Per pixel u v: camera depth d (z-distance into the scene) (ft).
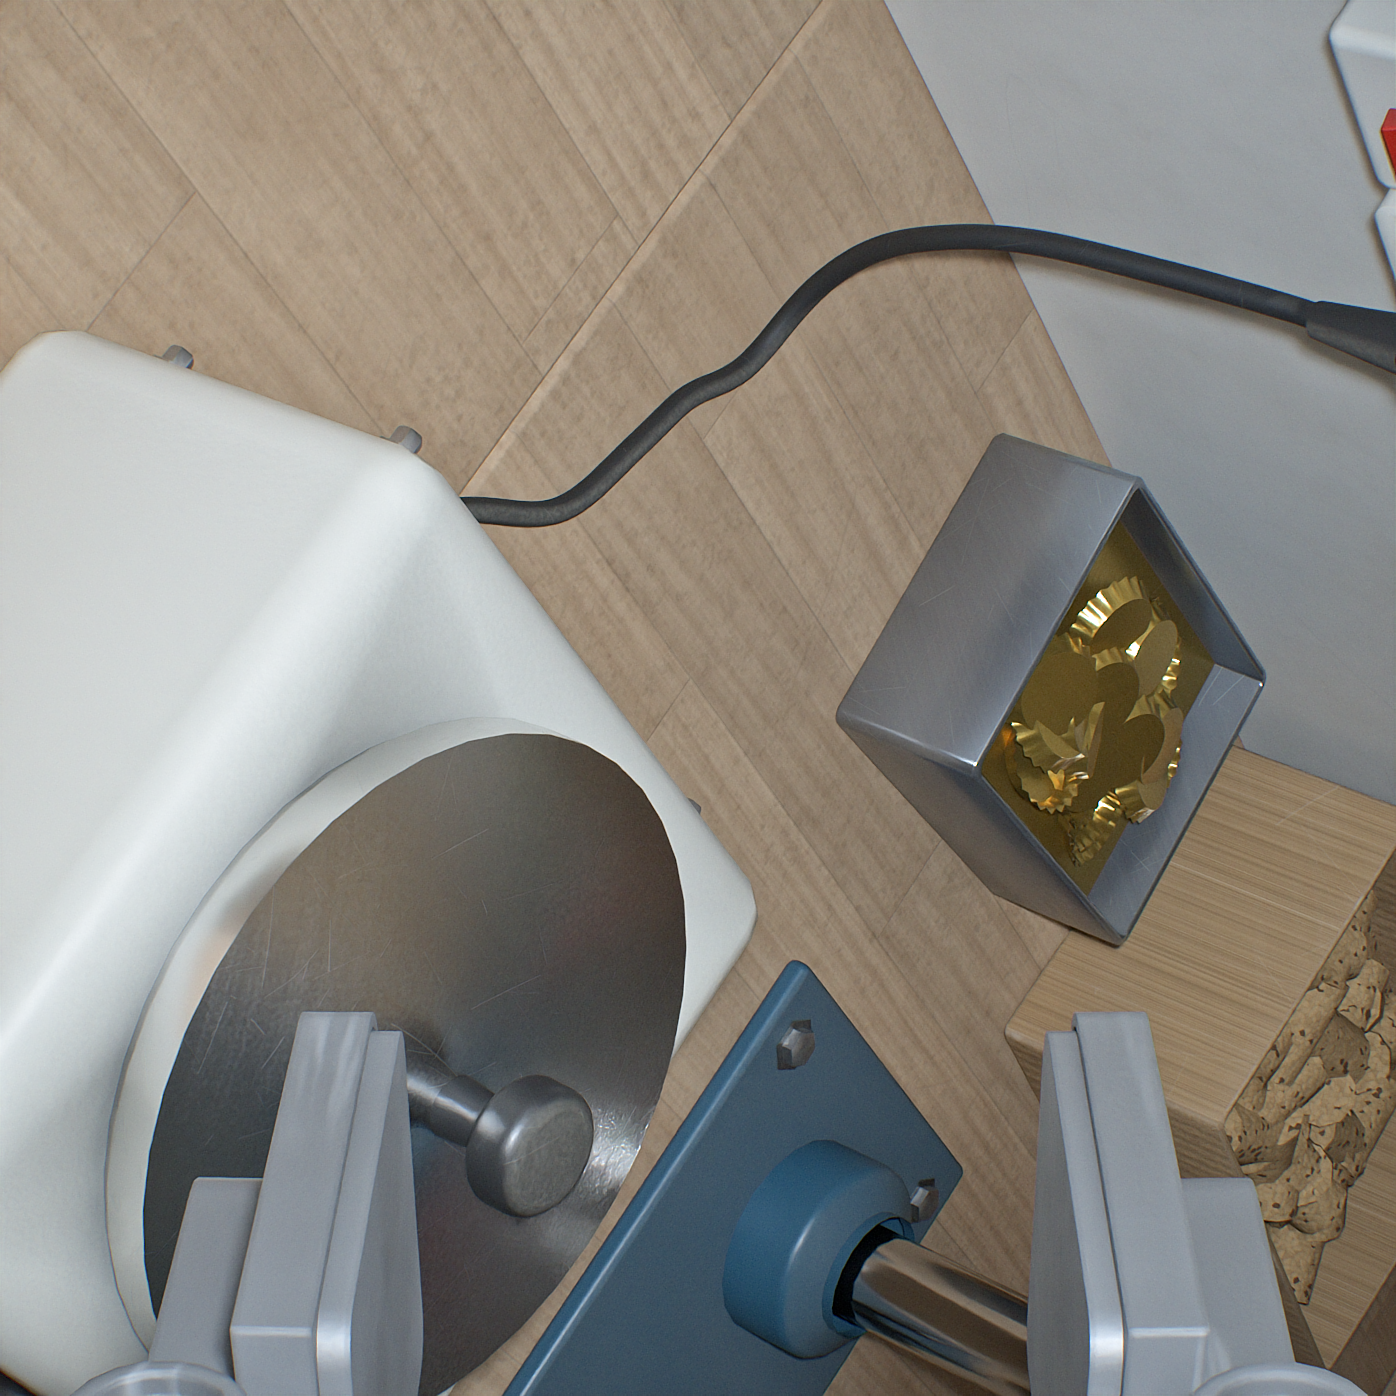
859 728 2.961
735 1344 3.158
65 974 1.751
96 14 2.051
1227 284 2.381
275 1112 1.828
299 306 2.284
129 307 2.159
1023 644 2.917
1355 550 3.067
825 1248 3.060
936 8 2.653
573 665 2.008
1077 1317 0.662
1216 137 2.575
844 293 2.785
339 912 1.822
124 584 1.872
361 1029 0.732
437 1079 1.922
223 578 1.843
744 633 2.831
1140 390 3.044
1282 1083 3.468
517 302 2.463
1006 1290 3.022
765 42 2.591
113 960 1.766
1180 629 3.224
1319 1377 0.624
